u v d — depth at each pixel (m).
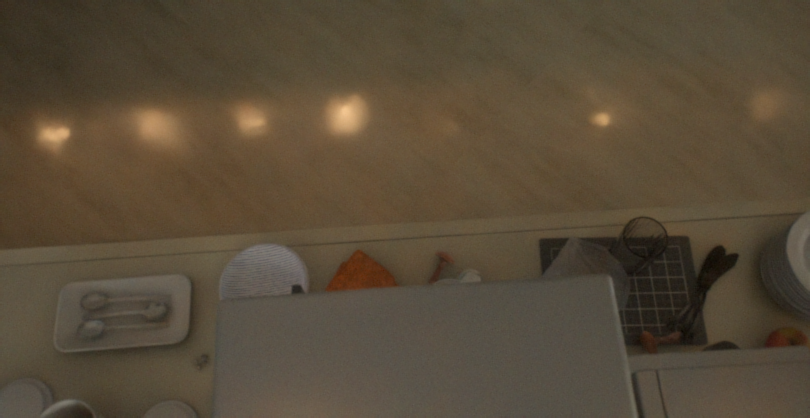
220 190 2.235
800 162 2.250
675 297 1.169
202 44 2.431
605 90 2.351
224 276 1.153
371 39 2.434
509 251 1.203
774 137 2.282
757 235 1.210
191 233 2.184
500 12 2.467
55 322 1.168
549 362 0.637
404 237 1.214
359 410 0.624
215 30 2.451
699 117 2.311
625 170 2.246
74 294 1.171
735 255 1.184
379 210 2.206
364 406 0.625
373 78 2.378
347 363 0.639
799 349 0.834
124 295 1.174
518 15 2.462
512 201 2.212
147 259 1.205
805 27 2.428
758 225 1.216
